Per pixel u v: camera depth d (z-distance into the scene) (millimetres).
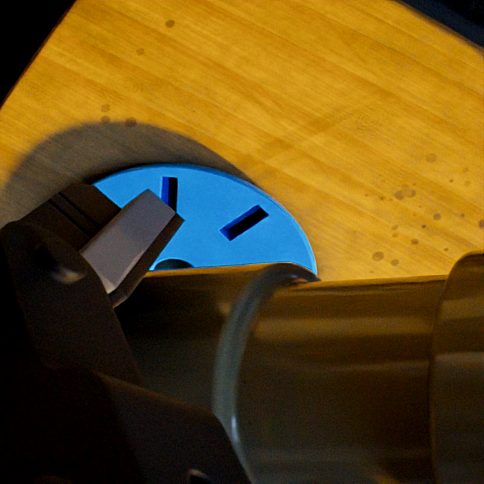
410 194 300
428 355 103
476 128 287
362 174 300
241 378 112
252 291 119
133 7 289
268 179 306
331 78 288
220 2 284
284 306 118
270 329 115
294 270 130
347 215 306
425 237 305
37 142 313
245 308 117
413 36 279
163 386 113
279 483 112
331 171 301
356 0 277
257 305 119
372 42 282
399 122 291
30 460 64
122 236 103
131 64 297
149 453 60
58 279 81
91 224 110
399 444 103
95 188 120
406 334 106
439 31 277
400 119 290
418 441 102
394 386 103
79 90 303
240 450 112
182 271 130
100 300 84
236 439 112
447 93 284
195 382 111
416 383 102
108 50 296
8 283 75
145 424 62
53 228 101
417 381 102
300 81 290
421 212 302
